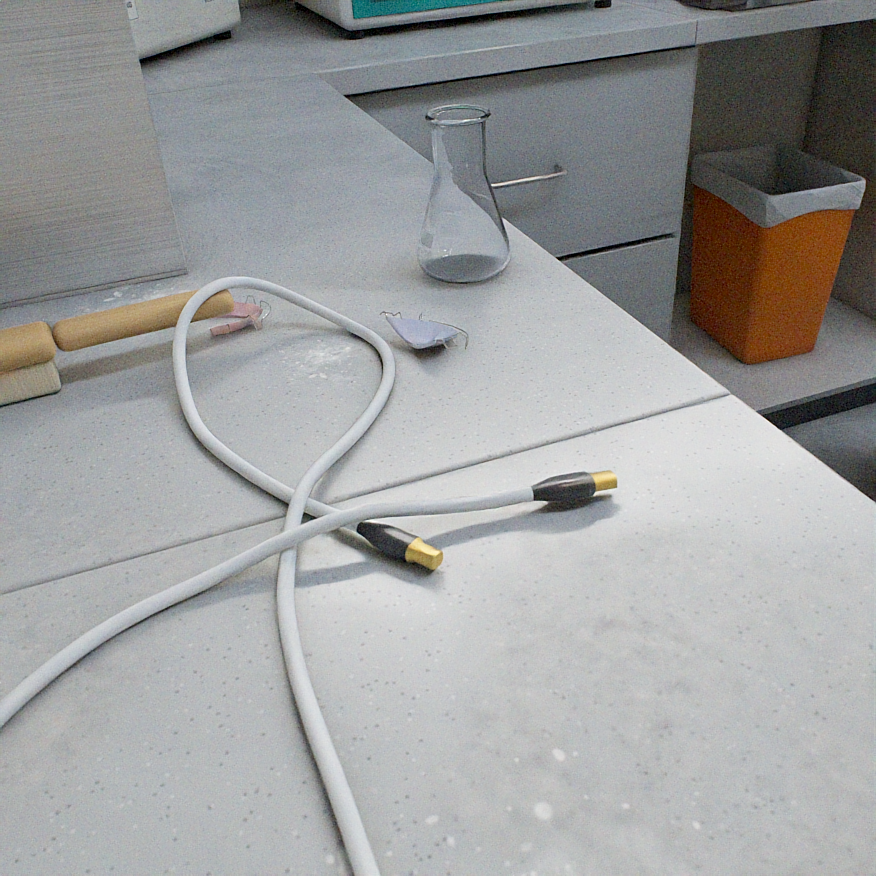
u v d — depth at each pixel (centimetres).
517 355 50.9
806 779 27.8
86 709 31.5
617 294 154.4
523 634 33.3
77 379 51.2
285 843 26.9
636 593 34.8
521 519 38.8
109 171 57.6
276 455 43.8
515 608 34.4
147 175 58.6
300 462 43.2
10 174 55.6
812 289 193.2
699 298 212.7
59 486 42.6
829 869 25.4
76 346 49.2
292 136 90.7
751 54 204.9
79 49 53.5
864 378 193.9
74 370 52.1
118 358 53.0
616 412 45.5
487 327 53.9
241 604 35.4
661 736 29.3
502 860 26.1
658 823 26.8
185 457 44.1
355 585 36.0
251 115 98.5
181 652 33.4
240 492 41.5
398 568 36.7
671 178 146.3
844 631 32.6
